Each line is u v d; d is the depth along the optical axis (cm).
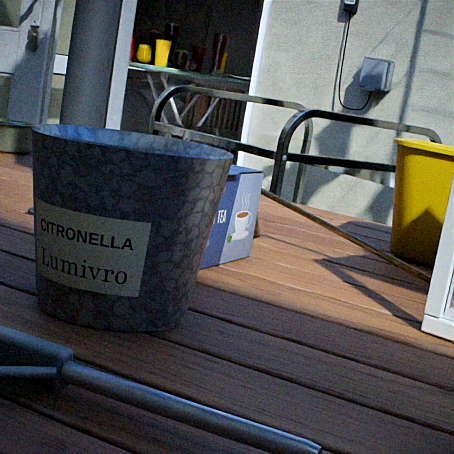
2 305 45.1
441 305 53.6
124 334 43.9
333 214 102.7
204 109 584.8
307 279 64.4
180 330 46.3
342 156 256.3
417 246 78.6
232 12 680.5
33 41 245.7
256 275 62.9
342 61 320.1
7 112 255.4
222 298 54.5
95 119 70.2
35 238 45.1
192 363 41.4
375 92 319.0
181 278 44.9
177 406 31.9
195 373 40.0
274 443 30.5
